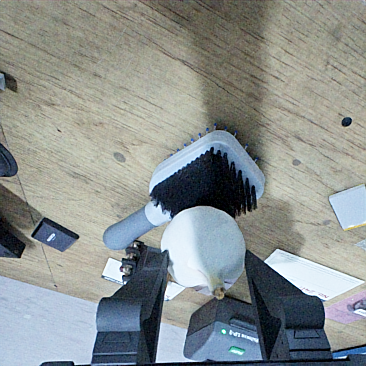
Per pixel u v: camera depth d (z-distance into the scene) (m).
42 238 0.510
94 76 0.247
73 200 0.412
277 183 0.320
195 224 0.187
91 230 0.478
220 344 0.600
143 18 0.204
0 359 0.733
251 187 0.286
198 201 0.303
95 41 0.222
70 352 0.795
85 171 0.355
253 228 0.399
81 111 0.280
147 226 0.362
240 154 0.258
